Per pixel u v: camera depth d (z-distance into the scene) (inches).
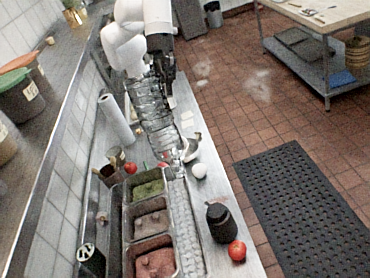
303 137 99.89
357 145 90.03
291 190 84.28
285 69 137.73
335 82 103.74
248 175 93.62
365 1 89.85
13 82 26.65
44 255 34.58
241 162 98.95
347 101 107.34
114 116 59.77
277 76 134.96
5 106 27.62
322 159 90.08
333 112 105.02
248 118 117.03
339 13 88.13
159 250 37.45
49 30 61.49
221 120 121.27
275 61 146.46
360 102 104.79
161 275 35.21
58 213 41.06
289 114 111.49
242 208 85.12
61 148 49.06
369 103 102.95
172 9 208.24
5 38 42.94
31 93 28.56
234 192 90.56
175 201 46.67
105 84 92.50
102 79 91.01
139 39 45.13
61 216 41.54
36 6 58.71
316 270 65.16
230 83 142.36
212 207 38.08
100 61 88.98
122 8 30.98
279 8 108.93
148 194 46.87
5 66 33.04
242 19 208.23
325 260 66.25
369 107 101.39
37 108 29.39
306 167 89.05
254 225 79.63
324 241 69.79
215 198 46.09
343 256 65.65
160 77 33.32
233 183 93.48
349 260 64.94
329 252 67.37
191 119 64.95
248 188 89.60
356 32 124.10
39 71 33.78
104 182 51.85
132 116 70.97
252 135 108.50
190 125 63.30
